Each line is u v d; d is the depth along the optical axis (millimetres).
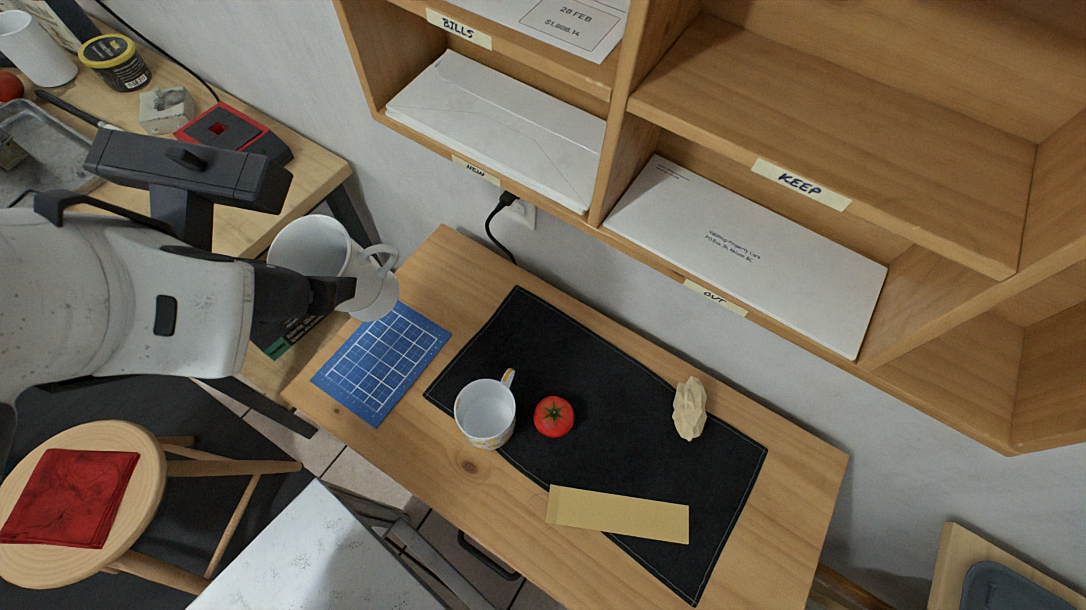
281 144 906
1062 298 382
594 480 671
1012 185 295
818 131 309
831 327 403
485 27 344
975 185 293
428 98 496
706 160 470
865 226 430
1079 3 259
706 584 617
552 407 672
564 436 698
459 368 739
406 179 894
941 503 730
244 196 285
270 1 703
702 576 621
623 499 659
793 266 430
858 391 638
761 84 329
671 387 742
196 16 864
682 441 703
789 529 657
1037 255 257
